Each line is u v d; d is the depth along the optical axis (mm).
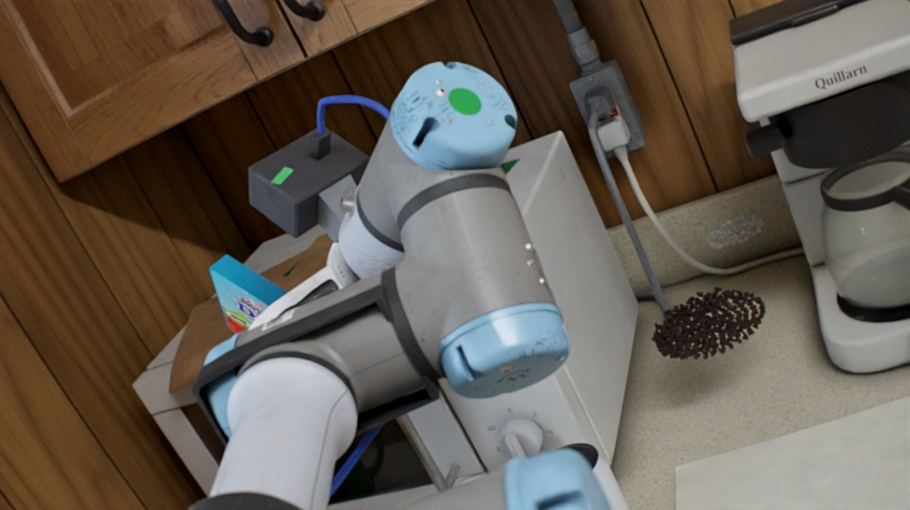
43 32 979
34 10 968
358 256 547
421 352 446
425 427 912
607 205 1233
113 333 1106
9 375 946
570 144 1208
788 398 899
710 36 1097
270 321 479
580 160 1214
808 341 968
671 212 1187
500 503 253
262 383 427
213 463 1016
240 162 1347
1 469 898
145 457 1091
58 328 1029
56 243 1063
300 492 363
